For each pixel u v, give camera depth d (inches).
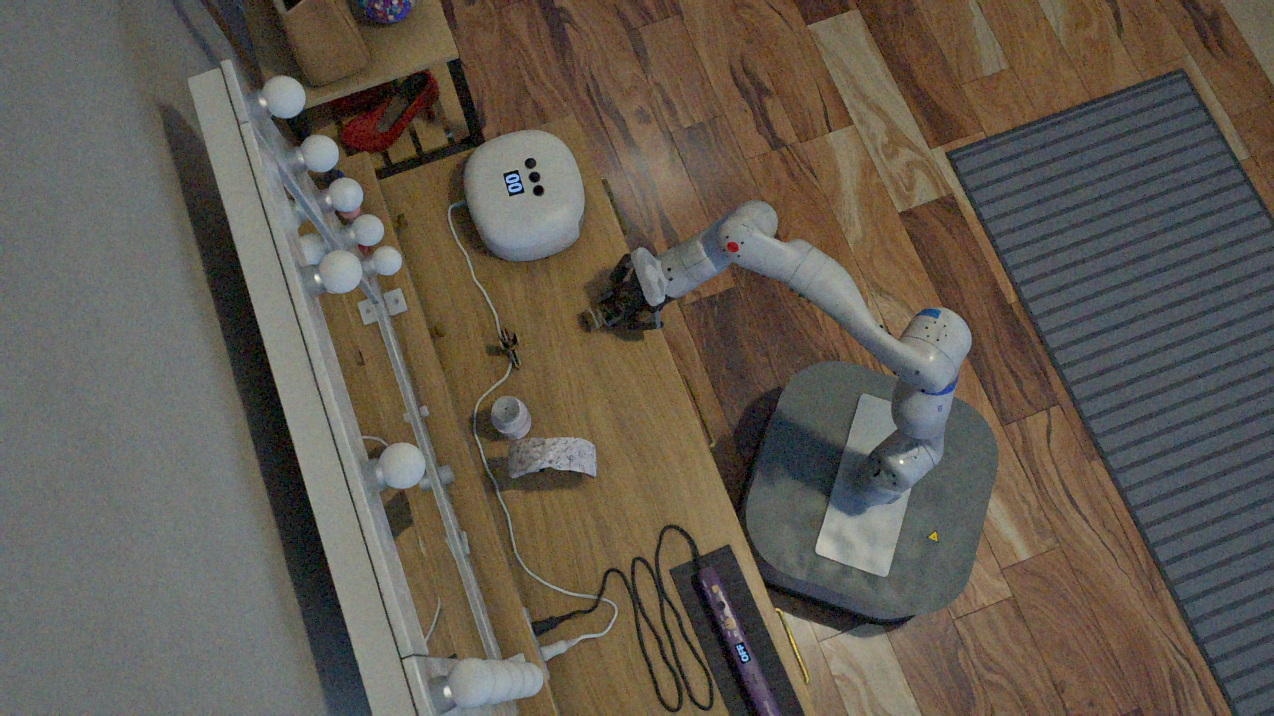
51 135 32.93
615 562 67.00
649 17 112.57
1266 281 103.47
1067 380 100.83
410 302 67.53
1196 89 109.58
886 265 104.42
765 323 102.83
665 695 64.72
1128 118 108.58
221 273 46.99
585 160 74.92
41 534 23.66
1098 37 111.41
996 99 109.46
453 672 38.18
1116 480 98.10
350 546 38.68
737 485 98.40
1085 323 102.43
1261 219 105.31
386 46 71.36
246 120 43.49
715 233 63.76
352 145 82.17
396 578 39.33
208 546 33.46
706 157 107.89
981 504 85.94
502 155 70.94
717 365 101.68
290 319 41.16
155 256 38.70
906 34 111.72
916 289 103.68
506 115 109.44
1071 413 100.05
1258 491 97.71
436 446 64.88
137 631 26.56
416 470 40.35
